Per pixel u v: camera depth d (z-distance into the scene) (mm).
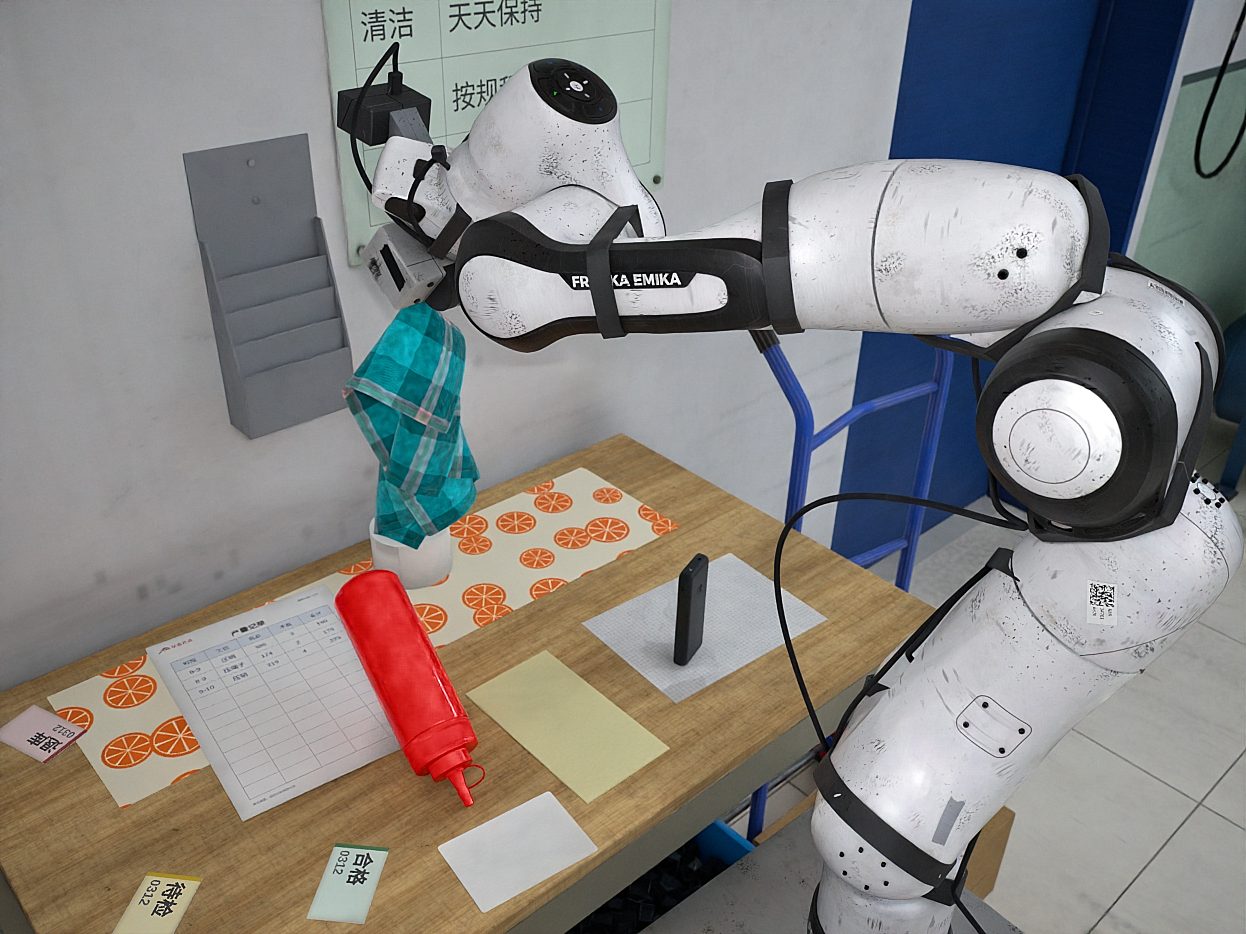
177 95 1077
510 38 1301
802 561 1411
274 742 1113
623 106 1461
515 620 1293
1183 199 2905
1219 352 686
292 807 1046
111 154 1057
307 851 1003
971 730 740
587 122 796
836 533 2343
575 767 1097
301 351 1240
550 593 1339
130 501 1214
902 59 1841
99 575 1224
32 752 1094
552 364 1571
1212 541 640
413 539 1211
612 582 1362
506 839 1020
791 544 1443
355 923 941
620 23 1403
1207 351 652
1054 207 631
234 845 1007
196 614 1286
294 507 1366
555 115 789
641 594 1343
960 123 2401
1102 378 575
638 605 1324
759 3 1564
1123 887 2111
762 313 702
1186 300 686
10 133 992
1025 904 2071
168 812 1037
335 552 1439
